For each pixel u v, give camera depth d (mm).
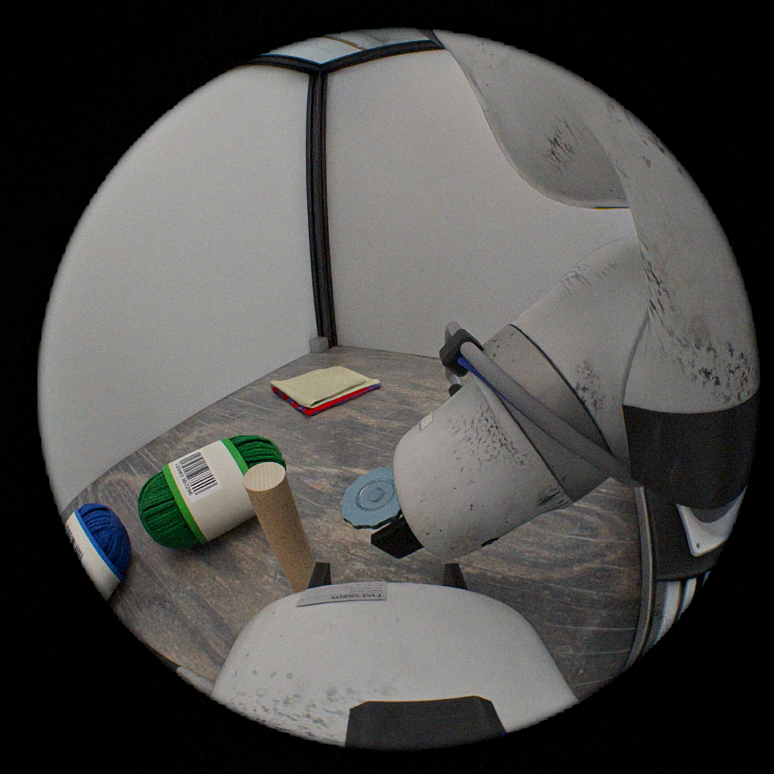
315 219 548
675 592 105
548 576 189
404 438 144
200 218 353
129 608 126
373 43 1085
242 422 398
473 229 469
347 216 550
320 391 458
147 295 313
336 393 439
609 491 257
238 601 173
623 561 183
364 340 650
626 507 234
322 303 621
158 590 161
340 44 873
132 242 267
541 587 182
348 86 416
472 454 108
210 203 359
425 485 114
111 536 149
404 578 201
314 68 368
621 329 77
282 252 521
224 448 229
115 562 144
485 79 63
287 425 391
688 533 137
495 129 85
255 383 514
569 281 106
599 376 85
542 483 94
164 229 306
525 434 94
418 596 55
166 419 373
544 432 91
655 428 60
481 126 380
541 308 107
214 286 411
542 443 91
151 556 190
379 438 363
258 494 123
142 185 241
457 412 125
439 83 360
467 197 449
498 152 392
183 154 278
